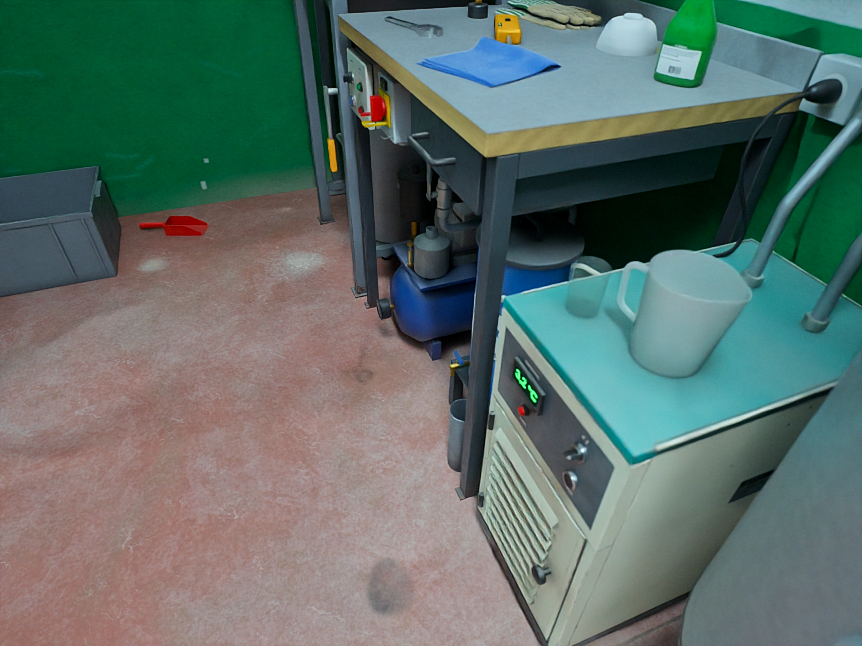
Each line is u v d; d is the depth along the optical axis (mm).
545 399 805
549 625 989
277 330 1802
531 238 1113
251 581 1167
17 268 1876
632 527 763
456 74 950
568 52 1089
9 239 1812
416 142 946
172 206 2421
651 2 1209
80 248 1913
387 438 1466
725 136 914
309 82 1989
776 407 694
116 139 2181
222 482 1354
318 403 1558
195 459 1405
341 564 1198
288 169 2513
